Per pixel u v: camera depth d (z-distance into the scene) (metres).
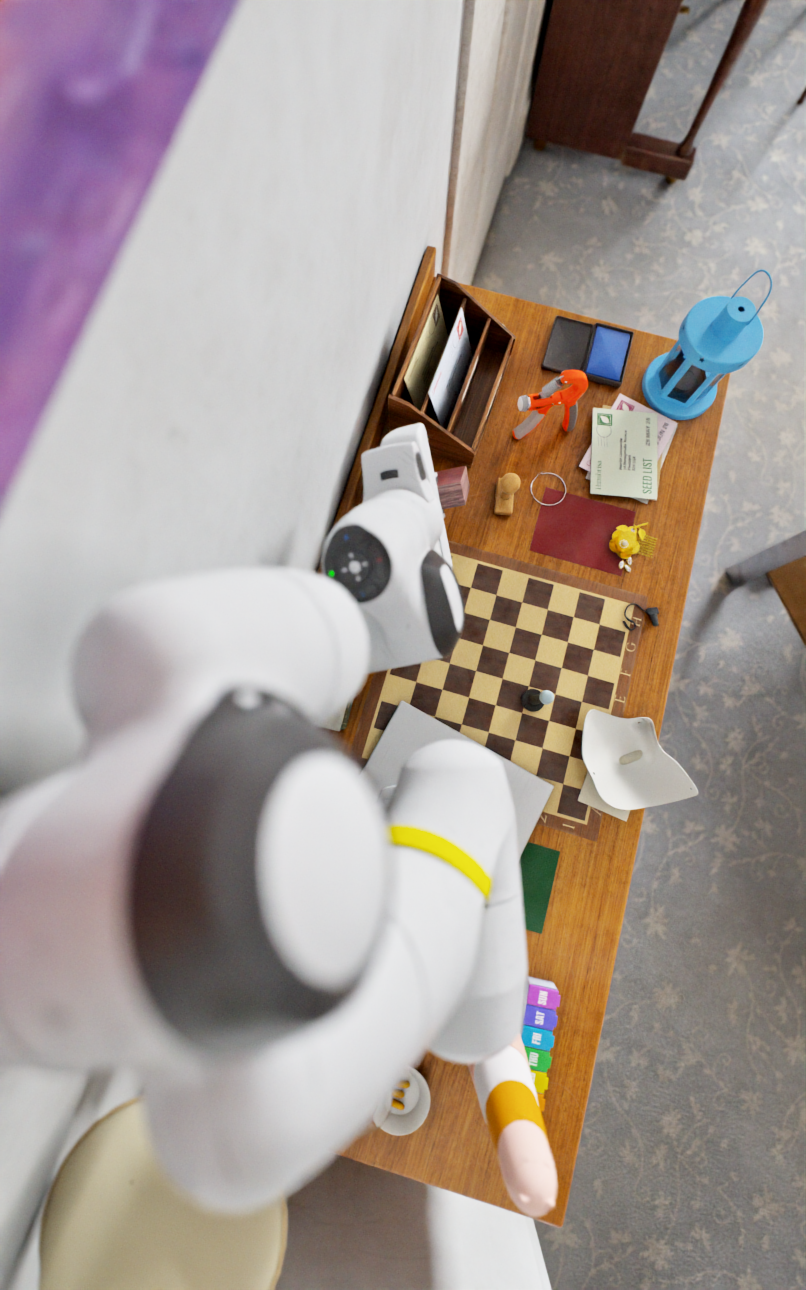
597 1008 0.771
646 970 1.456
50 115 0.181
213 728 0.186
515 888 0.446
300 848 0.158
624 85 1.700
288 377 0.509
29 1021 0.161
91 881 0.157
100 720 0.231
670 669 0.867
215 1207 0.205
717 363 0.813
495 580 0.890
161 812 0.157
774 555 1.460
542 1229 1.340
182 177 0.289
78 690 0.238
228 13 0.251
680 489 0.926
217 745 0.175
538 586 0.889
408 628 0.519
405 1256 0.836
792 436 1.768
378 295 0.735
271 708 0.205
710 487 1.729
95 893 0.155
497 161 1.656
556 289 1.861
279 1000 0.145
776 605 1.657
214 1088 0.203
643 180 1.955
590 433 0.944
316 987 0.152
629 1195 1.356
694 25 2.100
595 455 0.922
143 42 0.209
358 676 0.346
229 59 0.299
